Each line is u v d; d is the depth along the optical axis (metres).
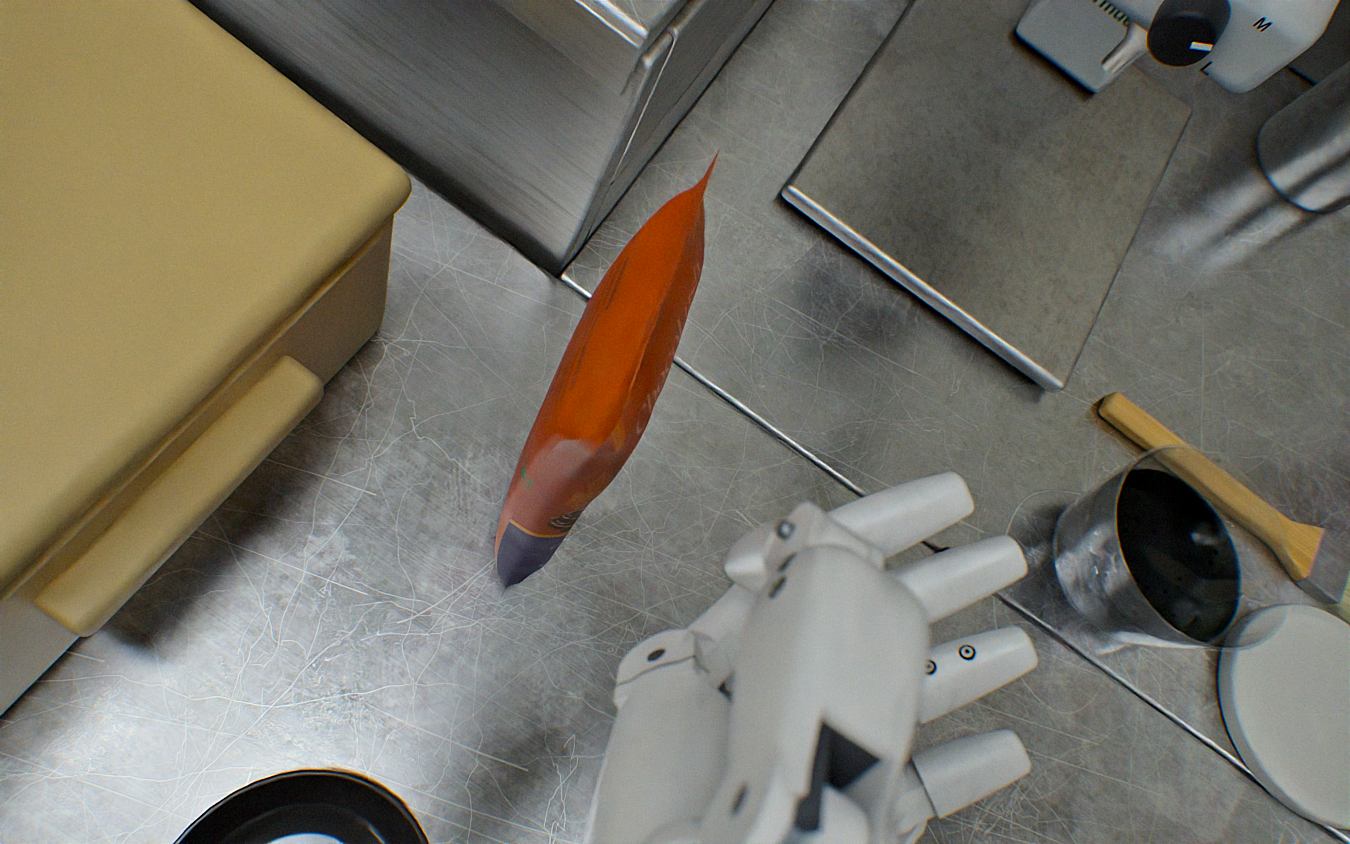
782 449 0.443
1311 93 0.578
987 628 0.445
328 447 0.384
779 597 0.136
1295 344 0.560
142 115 0.298
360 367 0.397
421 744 0.360
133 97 0.299
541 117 0.367
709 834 0.116
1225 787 0.455
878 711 0.119
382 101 0.414
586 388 0.235
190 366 0.280
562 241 0.424
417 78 0.389
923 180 0.501
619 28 0.304
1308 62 0.629
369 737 0.356
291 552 0.368
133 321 0.279
